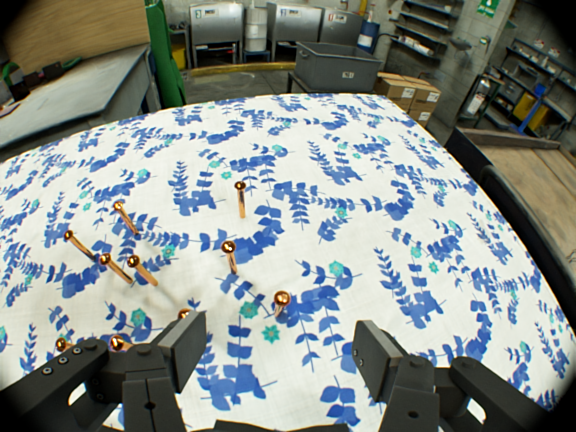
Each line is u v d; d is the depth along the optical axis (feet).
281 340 0.518
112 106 1.591
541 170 2.132
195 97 7.389
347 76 5.376
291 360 0.490
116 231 0.651
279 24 8.569
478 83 5.917
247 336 0.517
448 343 0.515
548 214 1.525
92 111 1.253
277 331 0.531
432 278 0.645
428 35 6.958
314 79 5.239
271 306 0.570
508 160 2.033
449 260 0.689
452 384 0.166
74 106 1.296
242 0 8.663
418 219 0.791
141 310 0.519
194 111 1.118
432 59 7.628
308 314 0.564
